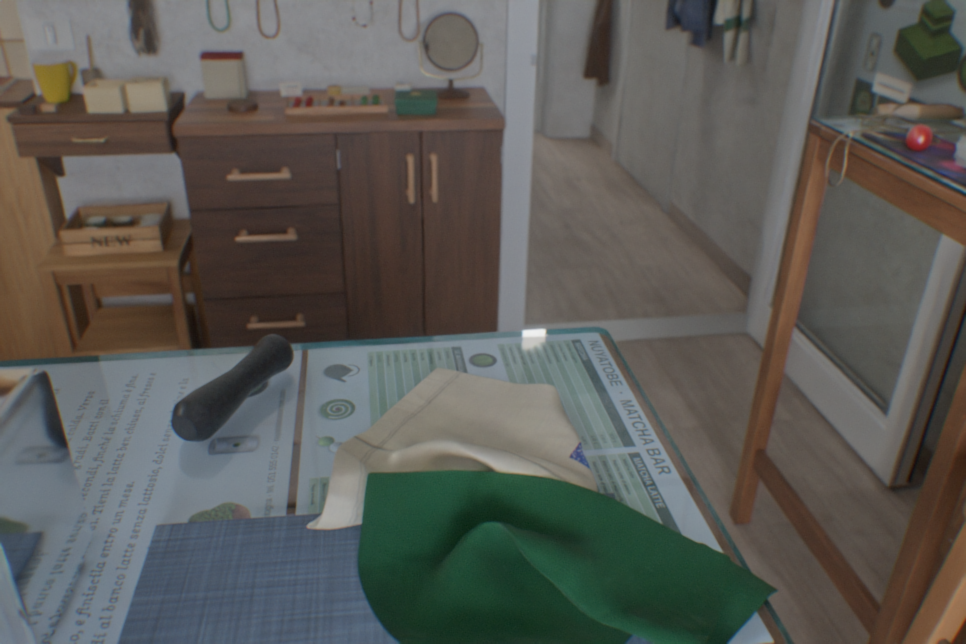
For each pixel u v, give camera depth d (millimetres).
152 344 2372
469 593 507
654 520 561
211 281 2266
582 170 4791
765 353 1904
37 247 2450
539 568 510
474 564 515
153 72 2348
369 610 505
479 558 519
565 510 558
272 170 2146
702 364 2841
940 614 1155
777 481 1897
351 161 2166
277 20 2287
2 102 2239
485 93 2413
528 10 2394
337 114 2157
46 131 2120
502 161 2221
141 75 2347
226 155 2111
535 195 4386
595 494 567
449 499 560
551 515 557
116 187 2485
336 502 553
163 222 2322
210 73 2265
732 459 2367
